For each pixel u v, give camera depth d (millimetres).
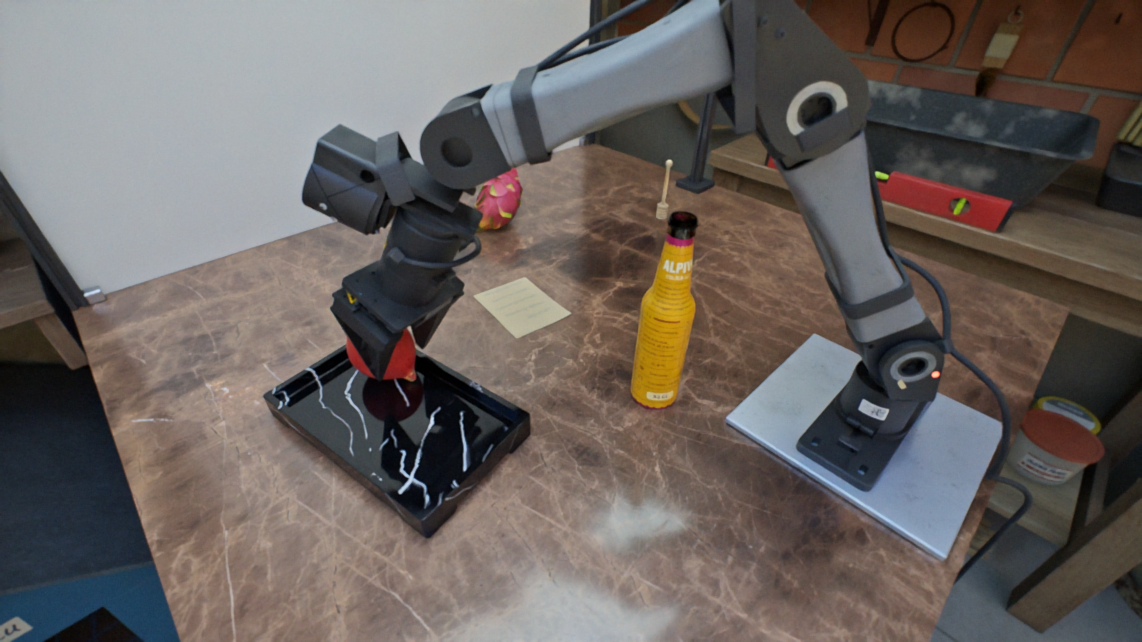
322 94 827
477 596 416
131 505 921
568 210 988
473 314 719
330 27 792
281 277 787
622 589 422
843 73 323
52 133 634
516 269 815
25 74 597
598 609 409
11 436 938
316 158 402
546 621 402
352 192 412
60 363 1201
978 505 489
